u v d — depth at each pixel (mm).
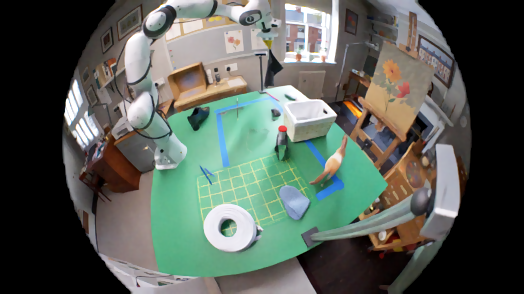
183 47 946
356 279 445
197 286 413
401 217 60
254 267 269
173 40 827
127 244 479
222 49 1159
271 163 555
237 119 781
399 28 604
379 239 592
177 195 439
